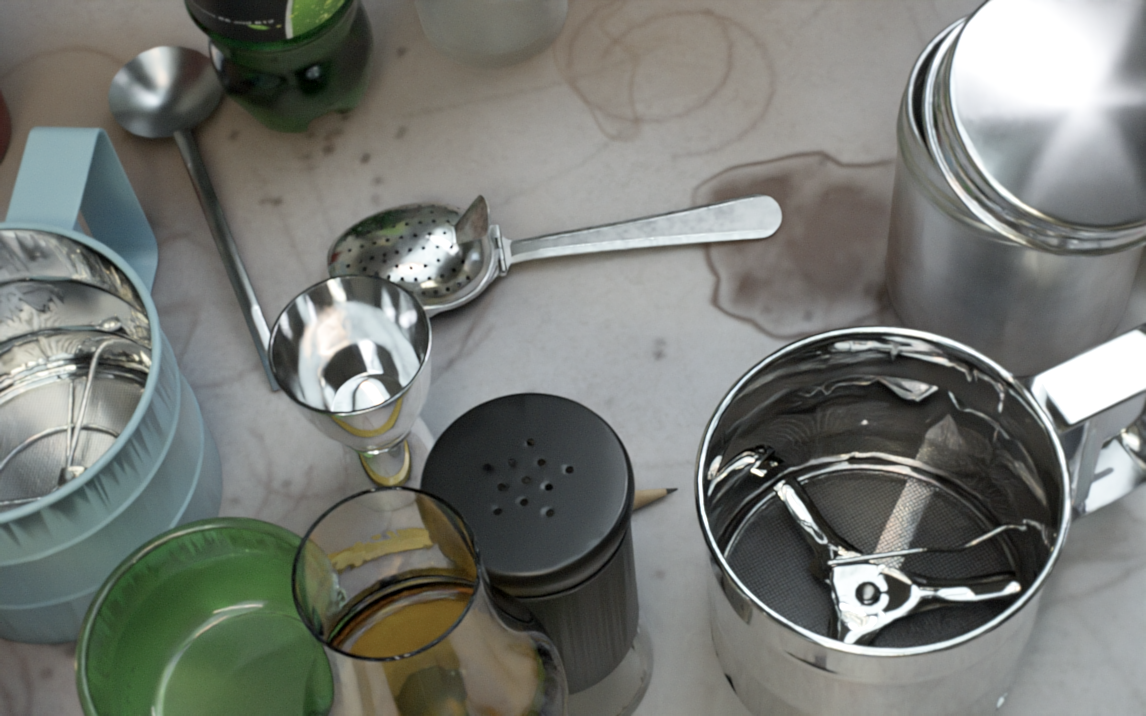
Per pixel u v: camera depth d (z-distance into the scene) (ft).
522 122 2.513
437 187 2.472
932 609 2.090
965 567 2.157
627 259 2.395
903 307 2.282
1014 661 1.975
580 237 2.392
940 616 2.087
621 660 2.007
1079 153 1.986
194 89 2.566
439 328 2.367
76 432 2.291
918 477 2.167
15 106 2.590
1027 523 2.038
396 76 2.567
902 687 1.870
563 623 1.856
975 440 2.051
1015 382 1.915
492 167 2.481
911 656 1.787
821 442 2.140
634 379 2.309
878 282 2.350
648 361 2.320
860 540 2.183
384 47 2.593
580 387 2.310
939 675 1.858
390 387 2.159
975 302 2.155
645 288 2.372
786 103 2.494
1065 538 1.831
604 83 2.534
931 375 2.001
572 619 1.856
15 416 2.333
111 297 2.191
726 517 2.120
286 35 2.321
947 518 2.143
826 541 2.123
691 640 2.139
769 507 2.209
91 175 2.320
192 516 2.183
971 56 2.004
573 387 2.311
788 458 2.144
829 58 2.525
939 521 2.141
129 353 2.308
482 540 1.778
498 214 2.444
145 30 2.640
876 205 2.402
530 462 1.816
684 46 2.553
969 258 2.094
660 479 2.240
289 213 2.470
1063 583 2.139
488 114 2.524
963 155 1.974
